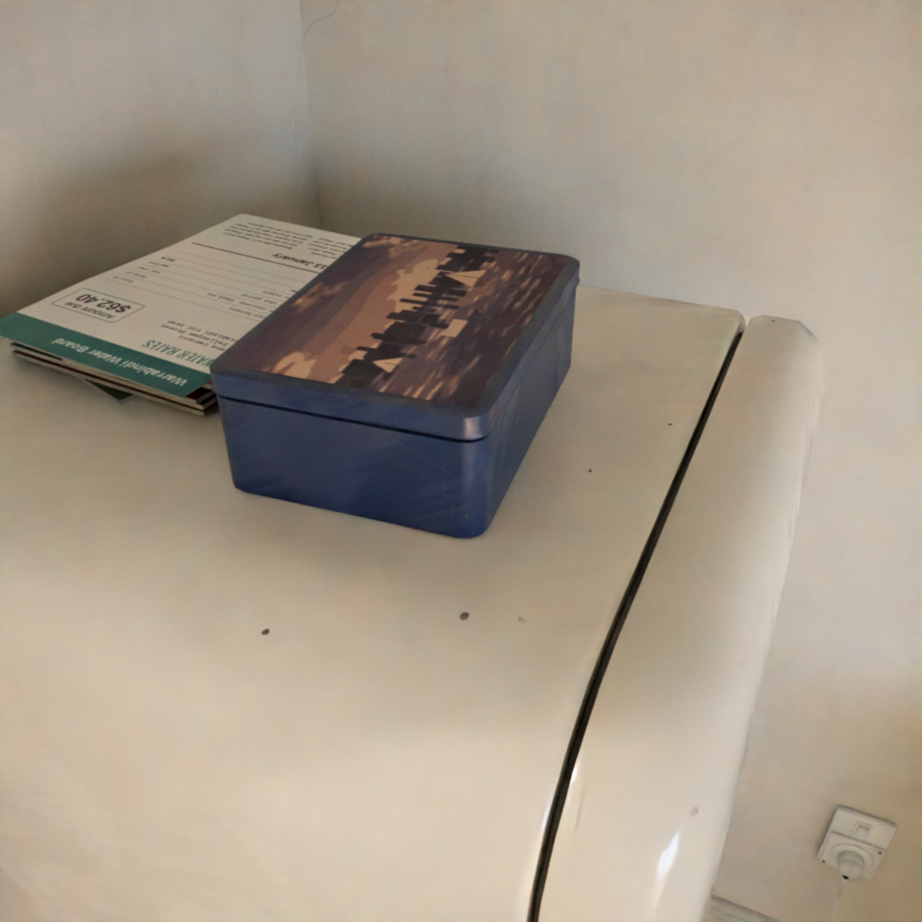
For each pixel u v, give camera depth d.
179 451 0.588
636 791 0.400
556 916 0.411
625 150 1.028
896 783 1.359
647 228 1.066
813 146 0.944
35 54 0.775
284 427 0.507
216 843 0.512
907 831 1.402
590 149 1.044
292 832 0.469
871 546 1.165
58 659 0.509
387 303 0.575
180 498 0.545
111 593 0.504
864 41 0.876
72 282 0.872
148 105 0.909
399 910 0.462
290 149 1.152
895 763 1.339
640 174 1.035
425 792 0.428
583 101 1.018
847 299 1.013
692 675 0.427
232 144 1.044
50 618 0.513
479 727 0.426
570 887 0.405
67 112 0.820
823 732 1.366
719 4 0.911
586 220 1.092
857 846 1.440
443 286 0.598
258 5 1.029
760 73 0.929
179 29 0.924
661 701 0.418
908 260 0.965
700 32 0.932
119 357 0.632
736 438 0.598
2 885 0.730
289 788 0.458
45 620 0.514
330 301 0.579
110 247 0.907
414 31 1.057
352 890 0.472
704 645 0.442
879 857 1.433
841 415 1.088
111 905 0.644
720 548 0.503
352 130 1.159
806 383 0.678
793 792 1.460
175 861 0.551
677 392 0.649
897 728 1.303
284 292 0.724
